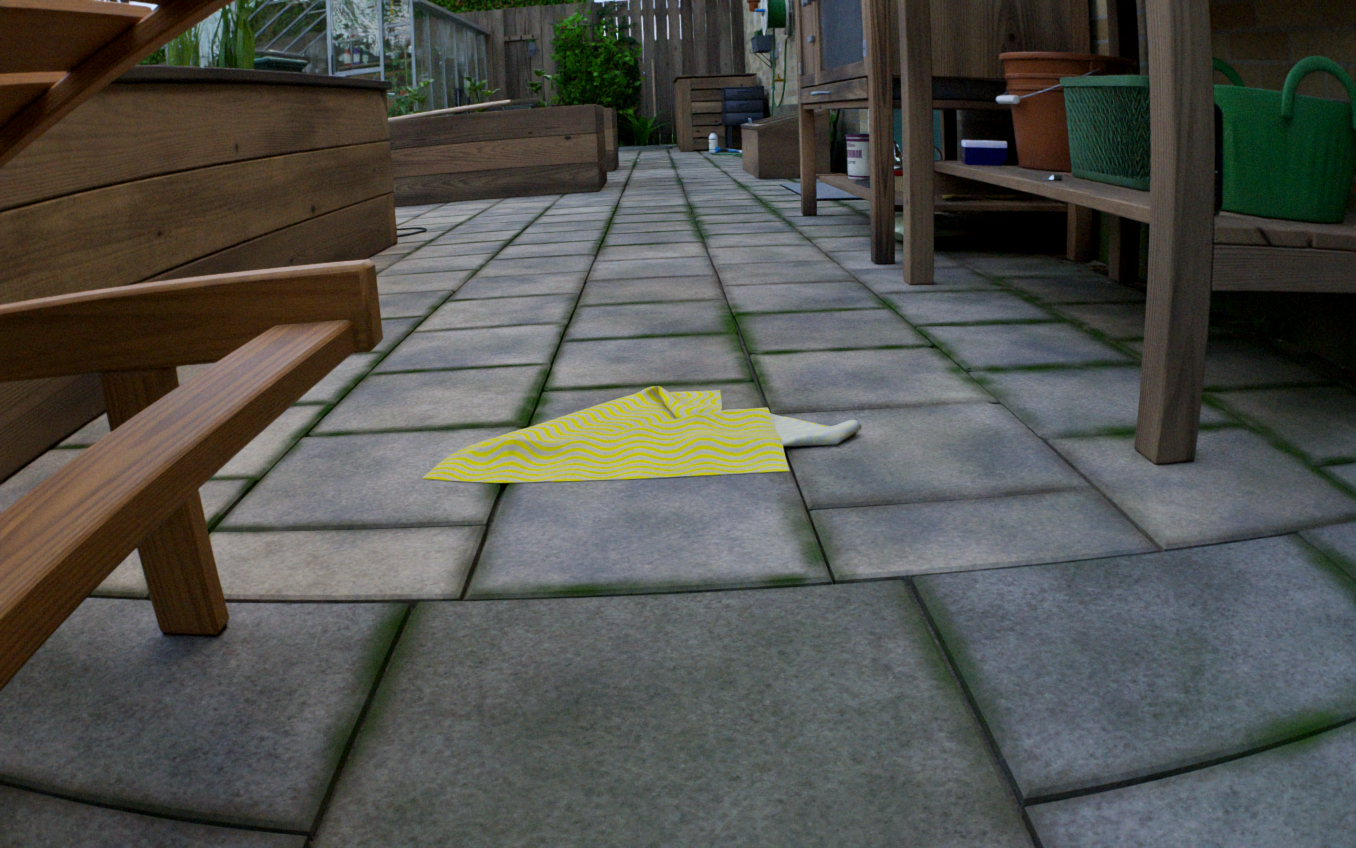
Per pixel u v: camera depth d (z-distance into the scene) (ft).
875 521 2.854
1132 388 4.034
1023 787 1.644
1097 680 1.948
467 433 3.813
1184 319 2.974
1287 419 3.517
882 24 6.858
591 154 15.622
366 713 2.028
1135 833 1.463
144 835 1.495
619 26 35.503
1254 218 3.166
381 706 1.991
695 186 16.024
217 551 2.774
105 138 4.276
